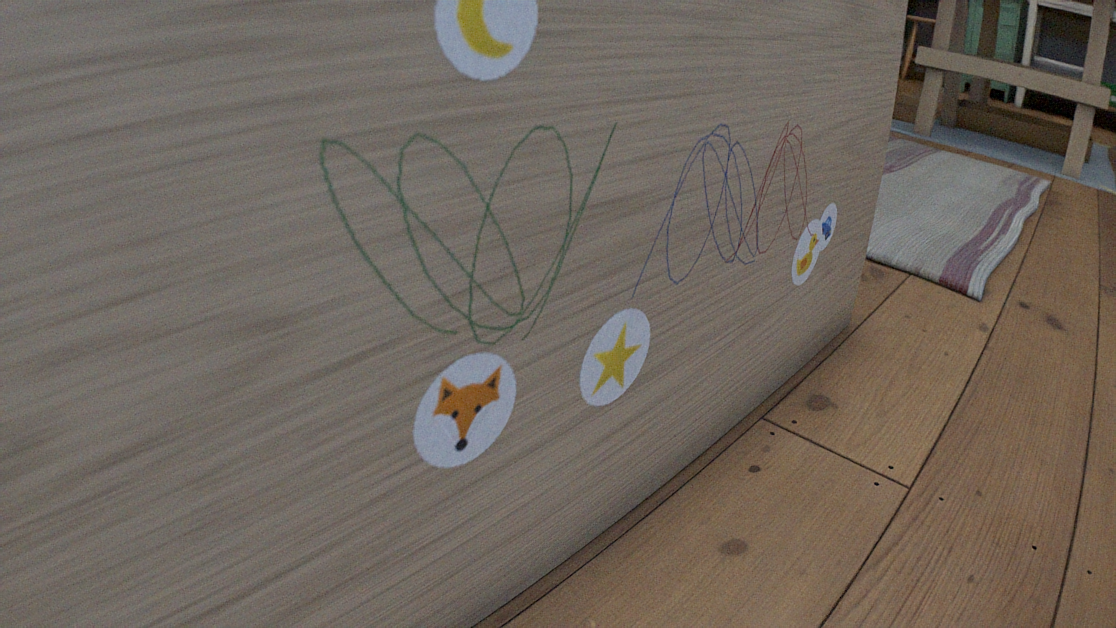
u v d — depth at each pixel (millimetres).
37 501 149
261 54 162
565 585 371
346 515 243
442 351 252
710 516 425
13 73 115
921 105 1867
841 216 543
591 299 311
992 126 2043
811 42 395
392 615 284
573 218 282
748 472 467
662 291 357
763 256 442
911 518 412
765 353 509
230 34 153
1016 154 1767
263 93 167
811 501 435
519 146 245
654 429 409
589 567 385
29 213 129
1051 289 791
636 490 423
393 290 225
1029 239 992
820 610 346
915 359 615
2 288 129
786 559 386
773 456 483
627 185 302
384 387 237
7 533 142
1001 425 506
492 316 266
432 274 236
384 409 240
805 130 429
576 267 295
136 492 174
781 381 566
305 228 192
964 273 809
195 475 188
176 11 140
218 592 207
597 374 337
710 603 357
